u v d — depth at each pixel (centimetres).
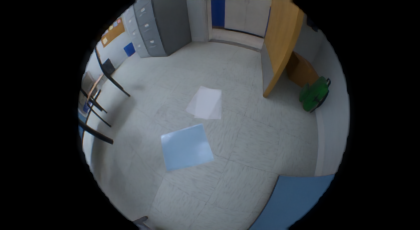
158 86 76.3
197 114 61.1
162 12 47.8
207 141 52.6
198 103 65.2
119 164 39.5
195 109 62.9
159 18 52.3
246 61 92.6
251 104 64.0
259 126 56.0
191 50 110.2
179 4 54.2
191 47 116.7
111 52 97.6
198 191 38.4
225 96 67.6
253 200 33.4
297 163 40.3
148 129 56.1
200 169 44.9
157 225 17.5
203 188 39.4
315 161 36.0
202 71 82.8
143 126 57.1
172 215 27.2
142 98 70.5
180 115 61.0
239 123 57.4
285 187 22.5
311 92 48.2
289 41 24.6
